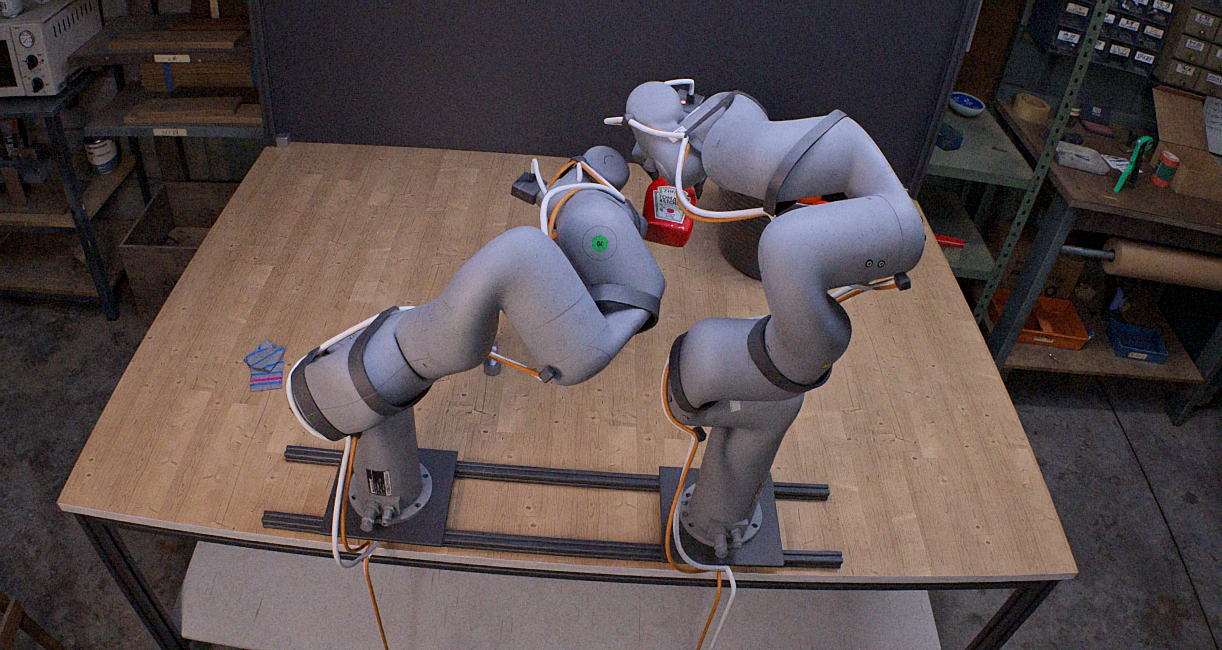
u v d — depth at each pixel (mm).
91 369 2343
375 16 1782
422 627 1613
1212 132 2332
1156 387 2742
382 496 1144
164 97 2254
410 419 1085
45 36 1899
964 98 2350
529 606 1676
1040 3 2123
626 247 895
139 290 2406
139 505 1161
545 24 1800
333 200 1816
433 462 1259
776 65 1855
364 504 1146
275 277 1597
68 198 2184
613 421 1394
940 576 1205
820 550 1228
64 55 2015
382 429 1054
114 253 2594
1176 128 2154
